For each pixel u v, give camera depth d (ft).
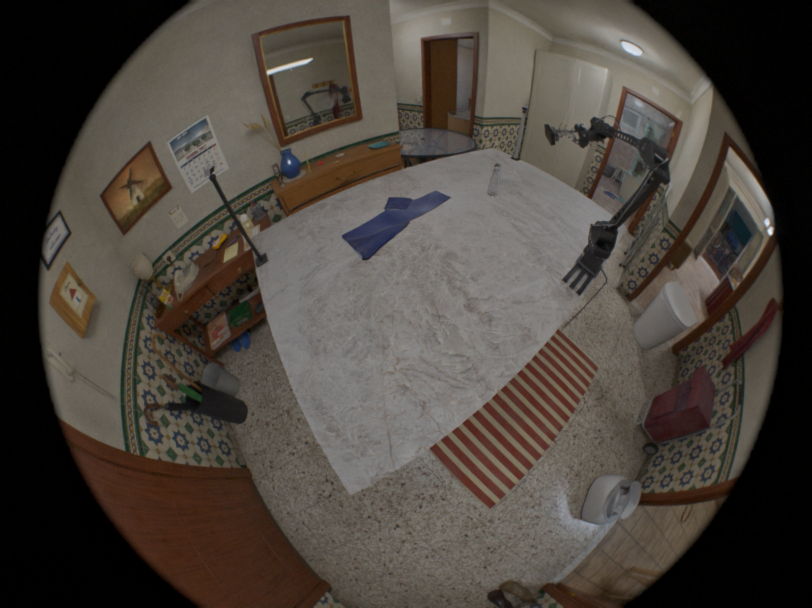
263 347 5.194
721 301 3.448
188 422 2.573
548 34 3.567
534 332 2.064
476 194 3.509
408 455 1.523
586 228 3.036
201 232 3.489
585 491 2.766
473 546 2.521
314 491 3.291
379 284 2.480
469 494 3.247
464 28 3.741
